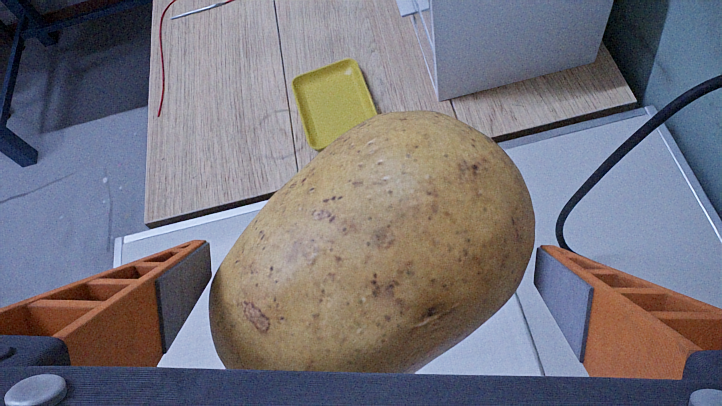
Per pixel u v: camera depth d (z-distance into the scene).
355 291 0.122
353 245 0.123
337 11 0.648
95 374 0.057
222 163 0.570
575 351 0.117
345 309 0.122
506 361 0.399
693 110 0.456
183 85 0.638
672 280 0.406
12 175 1.623
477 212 0.127
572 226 0.442
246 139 0.579
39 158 1.635
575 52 0.522
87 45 1.855
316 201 0.131
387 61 0.594
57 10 1.874
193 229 0.513
